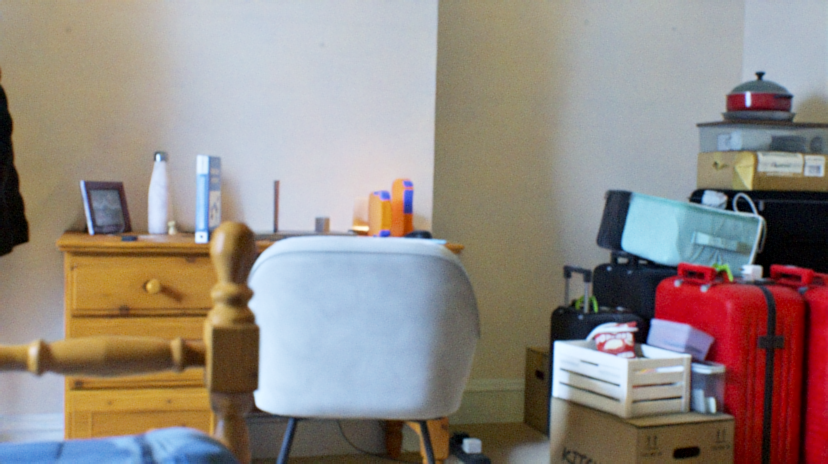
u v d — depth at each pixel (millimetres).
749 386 2976
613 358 2903
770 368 2992
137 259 2862
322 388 2334
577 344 3173
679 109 4325
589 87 4212
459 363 2369
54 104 3324
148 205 3419
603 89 4229
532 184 4170
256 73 3487
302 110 3536
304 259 2243
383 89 3606
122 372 1591
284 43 3507
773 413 3002
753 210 3498
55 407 3377
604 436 2924
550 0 4146
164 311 2889
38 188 3325
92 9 3338
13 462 1394
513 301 4177
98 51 3350
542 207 4187
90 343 1581
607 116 4240
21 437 3334
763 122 3644
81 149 3353
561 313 3502
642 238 3437
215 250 1622
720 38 4356
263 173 3513
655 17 4272
